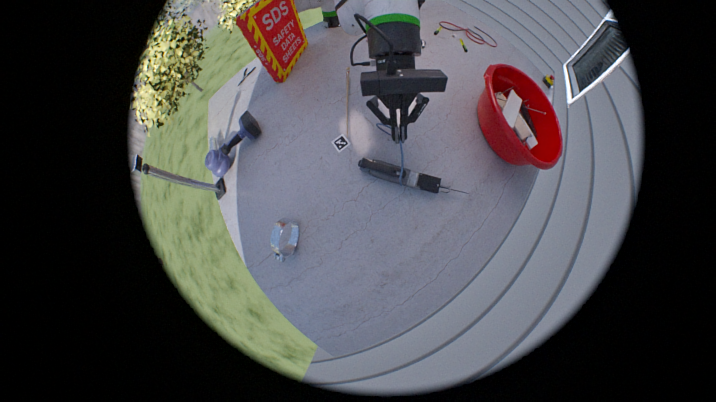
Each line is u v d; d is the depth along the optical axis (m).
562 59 0.731
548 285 0.097
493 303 0.177
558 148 0.290
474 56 0.604
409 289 0.260
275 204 0.324
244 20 0.214
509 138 0.292
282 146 0.389
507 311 0.123
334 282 0.259
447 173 0.385
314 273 0.263
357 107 0.449
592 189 0.145
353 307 0.229
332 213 0.332
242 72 0.515
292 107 0.441
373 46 0.224
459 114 0.460
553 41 0.717
